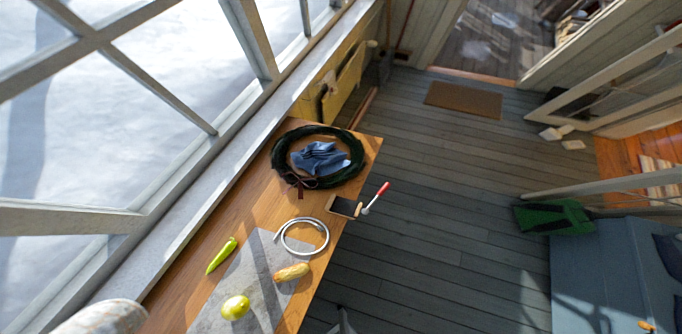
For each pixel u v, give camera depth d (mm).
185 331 492
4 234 313
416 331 1104
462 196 1479
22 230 329
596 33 1449
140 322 358
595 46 1537
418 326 1113
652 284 844
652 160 1648
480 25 2591
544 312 1153
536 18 2696
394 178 1542
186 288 535
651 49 1112
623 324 862
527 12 2768
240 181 683
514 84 2056
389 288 1197
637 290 867
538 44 2411
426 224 1379
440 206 1441
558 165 1621
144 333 489
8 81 272
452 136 1739
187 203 593
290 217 628
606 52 1553
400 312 1142
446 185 1519
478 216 1411
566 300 1083
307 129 741
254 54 676
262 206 643
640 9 1287
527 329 1115
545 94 2004
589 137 1757
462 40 2425
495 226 1380
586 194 1145
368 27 1576
